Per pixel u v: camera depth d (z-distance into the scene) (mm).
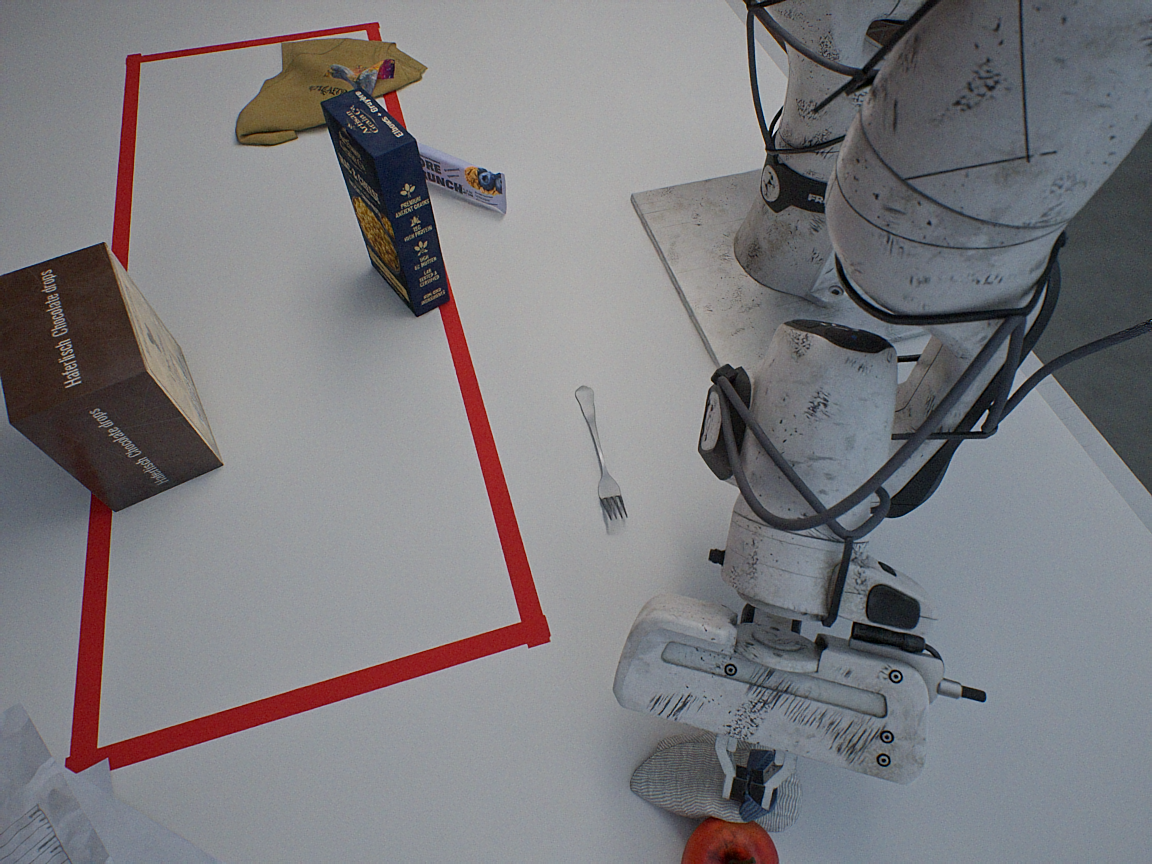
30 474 682
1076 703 585
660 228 873
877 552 655
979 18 266
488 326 795
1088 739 570
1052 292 380
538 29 1139
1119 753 564
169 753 551
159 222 877
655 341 788
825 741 456
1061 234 370
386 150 631
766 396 451
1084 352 436
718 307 803
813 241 760
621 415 733
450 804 536
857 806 540
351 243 863
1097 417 1819
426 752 555
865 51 632
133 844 515
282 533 654
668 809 523
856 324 793
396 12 1159
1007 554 656
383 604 619
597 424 726
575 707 575
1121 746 567
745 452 476
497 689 582
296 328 788
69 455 587
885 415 431
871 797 544
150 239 860
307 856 516
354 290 821
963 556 654
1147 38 246
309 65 1029
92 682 579
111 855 511
